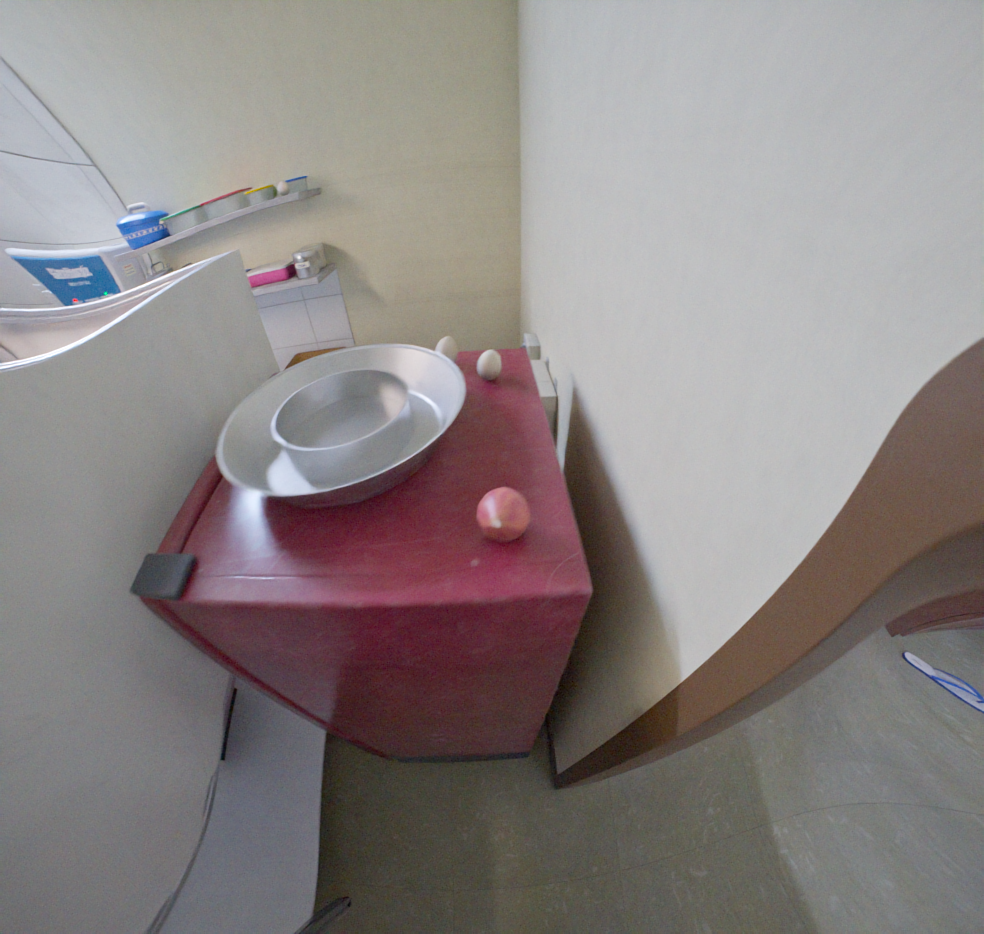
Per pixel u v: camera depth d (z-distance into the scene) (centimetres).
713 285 25.3
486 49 83.6
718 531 28.1
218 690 59.0
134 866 33.8
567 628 40.0
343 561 37.8
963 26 9.7
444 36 80.4
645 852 95.2
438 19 77.6
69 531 32.2
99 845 31.6
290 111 90.6
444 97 95.2
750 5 15.4
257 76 82.4
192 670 53.0
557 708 112.7
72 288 100.9
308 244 127.6
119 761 33.4
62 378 31.9
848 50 11.7
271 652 42.6
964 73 9.5
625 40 27.2
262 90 84.8
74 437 33.2
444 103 96.8
